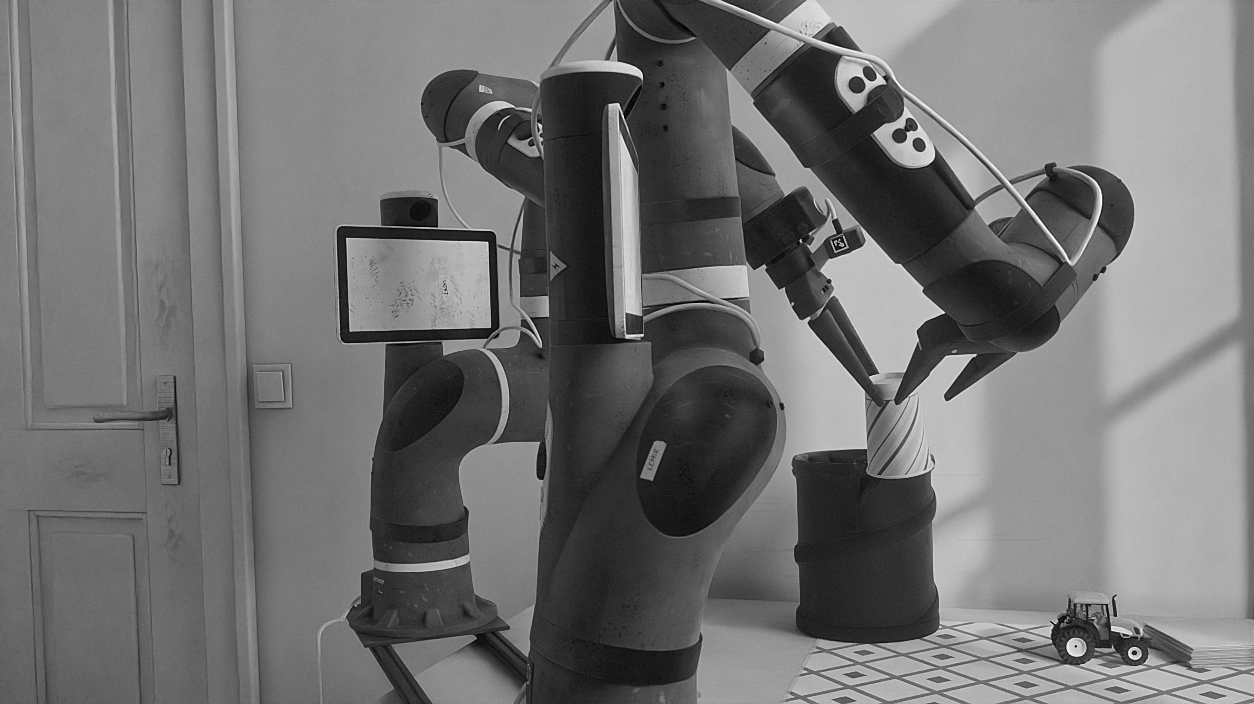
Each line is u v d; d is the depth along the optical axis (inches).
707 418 33.70
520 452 77.90
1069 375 67.01
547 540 35.26
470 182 78.50
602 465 34.54
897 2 69.44
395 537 62.33
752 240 52.72
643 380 35.27
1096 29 66.04
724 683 54.73
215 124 83.96
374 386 81.23
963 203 36.14
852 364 52.39
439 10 78.87
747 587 73.30
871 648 59.67
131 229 87.51
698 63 42.41
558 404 35.11
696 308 40.83
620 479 33.80
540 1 76.56
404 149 79.99
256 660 84.53
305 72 82.27
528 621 67.91
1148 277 65.56
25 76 90.82
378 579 63.39
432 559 62.60
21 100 91.01
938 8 68.71
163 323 86.67
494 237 66.88
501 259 77.94
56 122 89.54
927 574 61.93
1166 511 65.60
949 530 69.35
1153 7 65.08
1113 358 66.25
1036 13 67.02
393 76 80.10
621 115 32.53
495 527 78.63
